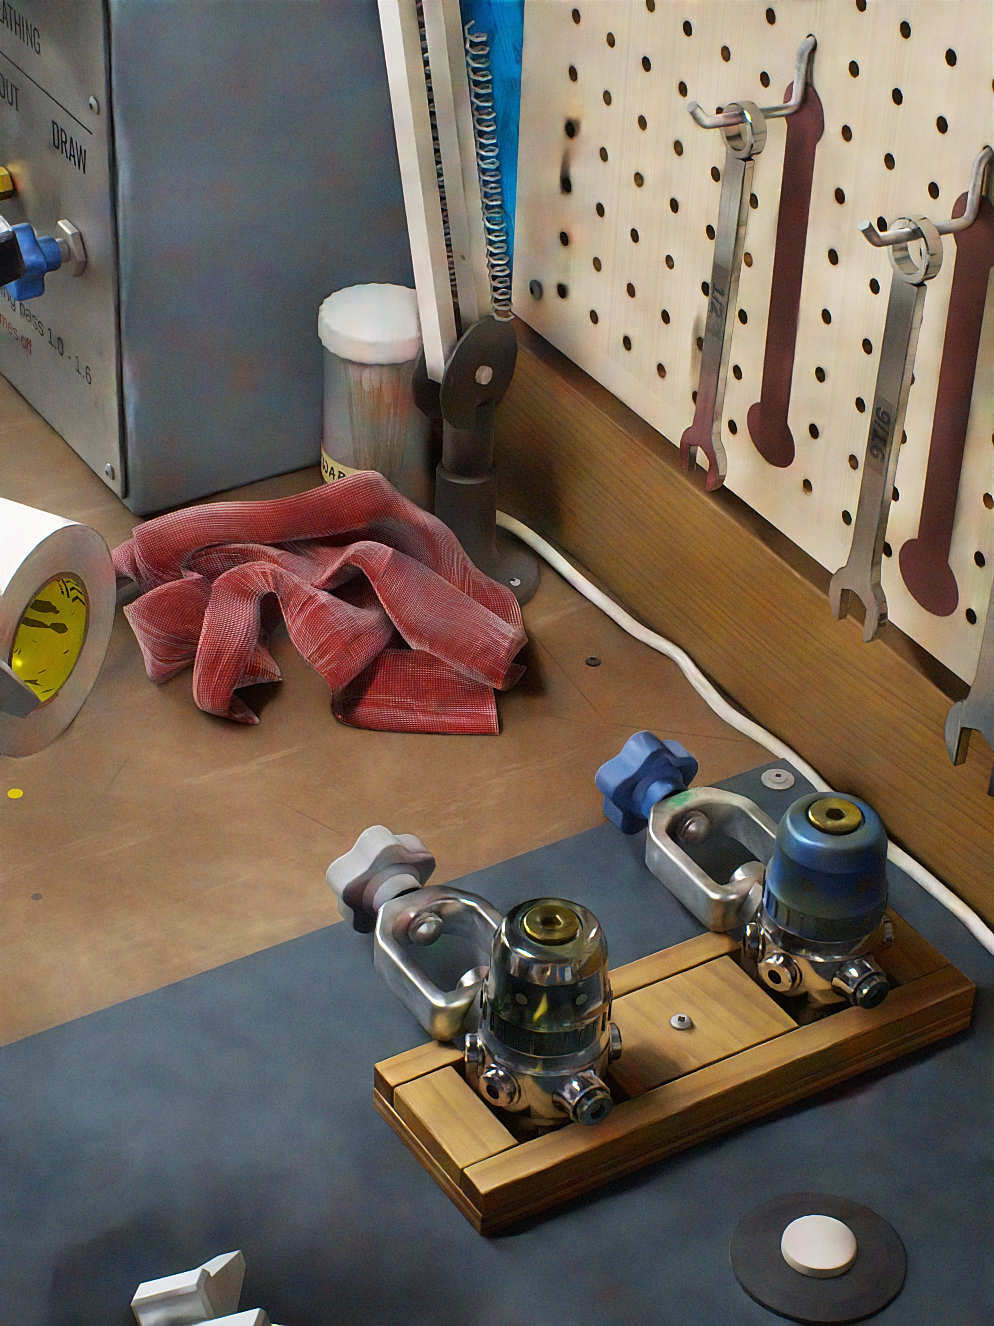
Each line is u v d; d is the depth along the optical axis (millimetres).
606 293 1331
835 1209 1092
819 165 1174
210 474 1448
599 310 1340
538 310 1385
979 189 1091
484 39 1231
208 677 1302
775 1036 1139
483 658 1319
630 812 1231
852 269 1175
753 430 1264
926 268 1084
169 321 1389
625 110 1277
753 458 1271
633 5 1250
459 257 1312
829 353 1204
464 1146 1087
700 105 1230
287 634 1372
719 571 1322
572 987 1065
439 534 1363
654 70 1251
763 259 1223
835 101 1154
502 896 1229
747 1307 1061
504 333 1344
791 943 1138
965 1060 1163
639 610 1389
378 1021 1169
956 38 1084
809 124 1171
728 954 1175
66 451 1485
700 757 1311
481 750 1309
